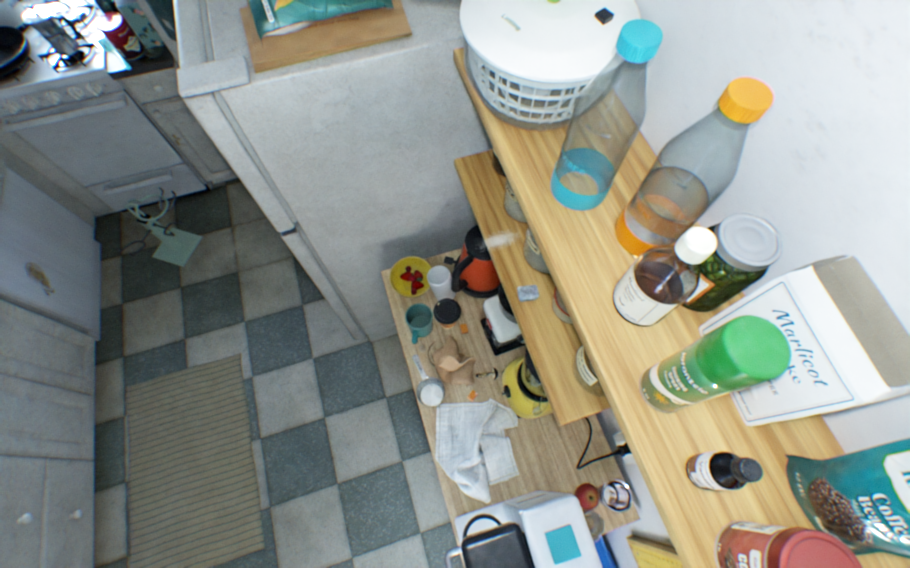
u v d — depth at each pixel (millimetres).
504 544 818
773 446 543
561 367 894
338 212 1253
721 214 629
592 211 681
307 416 2170
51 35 1754
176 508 2000
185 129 2255
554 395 871
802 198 503
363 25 877
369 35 865
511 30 612
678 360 474
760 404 518
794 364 456
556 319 936
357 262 1533
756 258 498
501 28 615
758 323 398
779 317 462
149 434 2126
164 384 2222
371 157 1101
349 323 1986
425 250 1611
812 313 424
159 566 1906
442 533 1968
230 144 933
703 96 600
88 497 1895
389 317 2074
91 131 2070
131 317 2375
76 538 1779
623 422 557
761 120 525
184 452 2096
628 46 454
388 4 845
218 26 892
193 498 2017
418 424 2157
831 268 450
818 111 459
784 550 402
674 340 598
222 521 1979
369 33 868
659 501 521
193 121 2229
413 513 2000
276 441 2122
